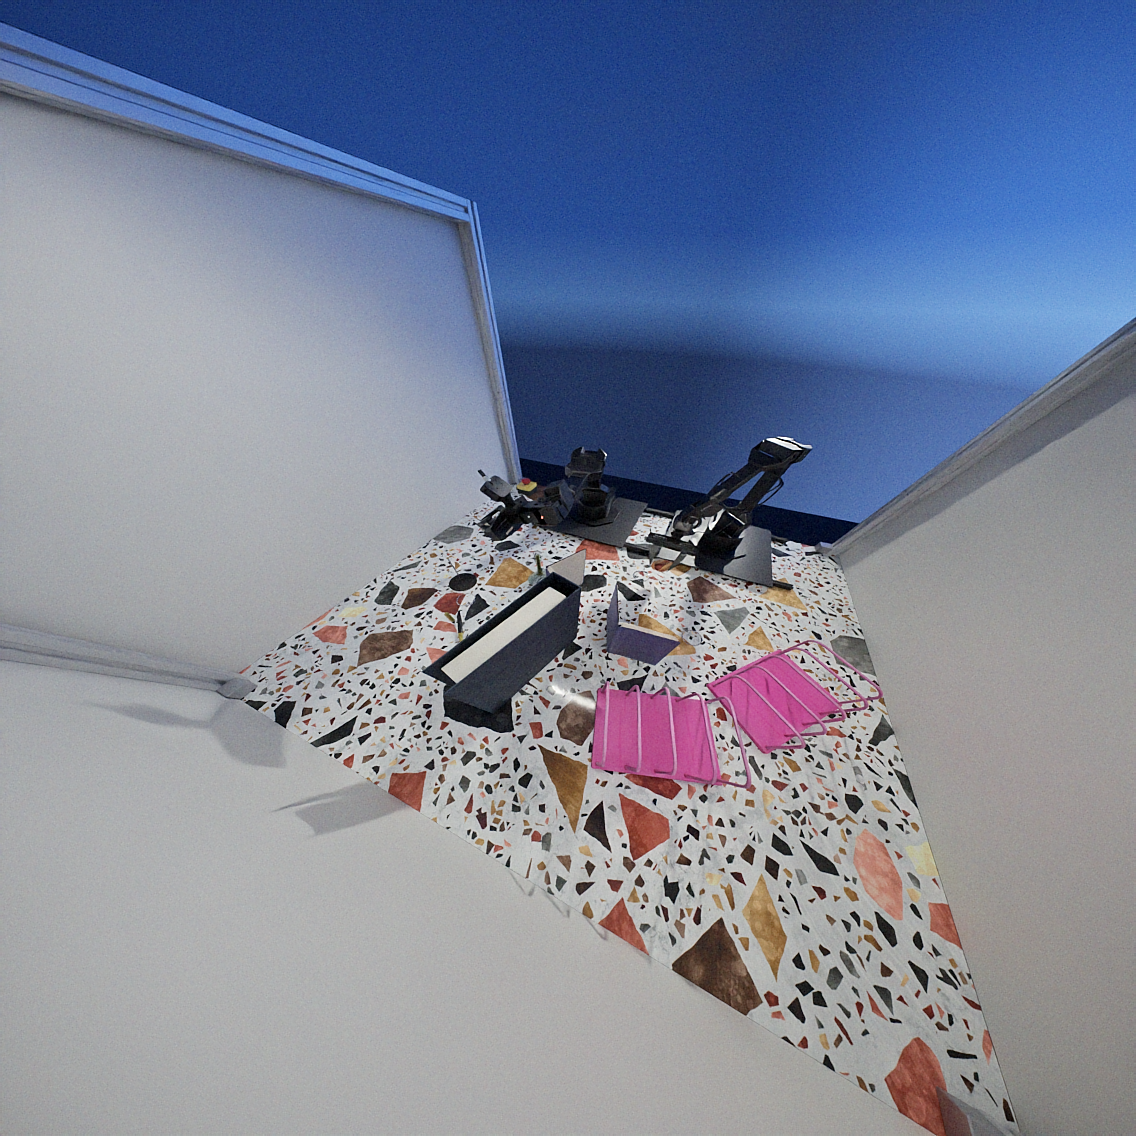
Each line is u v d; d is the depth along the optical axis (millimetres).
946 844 454
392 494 820
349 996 189
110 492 412
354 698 618
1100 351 512
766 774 538
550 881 431
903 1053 338
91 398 372
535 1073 194
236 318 450
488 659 396
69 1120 110
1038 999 329
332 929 226
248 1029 154
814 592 891
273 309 480
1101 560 426
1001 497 595
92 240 335
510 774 527
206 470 485
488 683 456
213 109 349
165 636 522
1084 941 318
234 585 581
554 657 696
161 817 254
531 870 439
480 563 947
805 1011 357
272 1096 136
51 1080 116
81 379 361
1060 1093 296
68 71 281
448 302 741
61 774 250
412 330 690
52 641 397
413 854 365
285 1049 153
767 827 483
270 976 180
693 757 542
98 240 338
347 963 207
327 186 479
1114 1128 268
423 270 659
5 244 298
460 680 374
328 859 294
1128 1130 262
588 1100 193
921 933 404
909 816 499
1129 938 297
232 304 441
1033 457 570
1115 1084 275
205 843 249
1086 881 332
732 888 431
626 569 945
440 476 953
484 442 1078
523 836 466
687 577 925
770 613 825
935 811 483
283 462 572
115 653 453
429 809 488
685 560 952
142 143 338
